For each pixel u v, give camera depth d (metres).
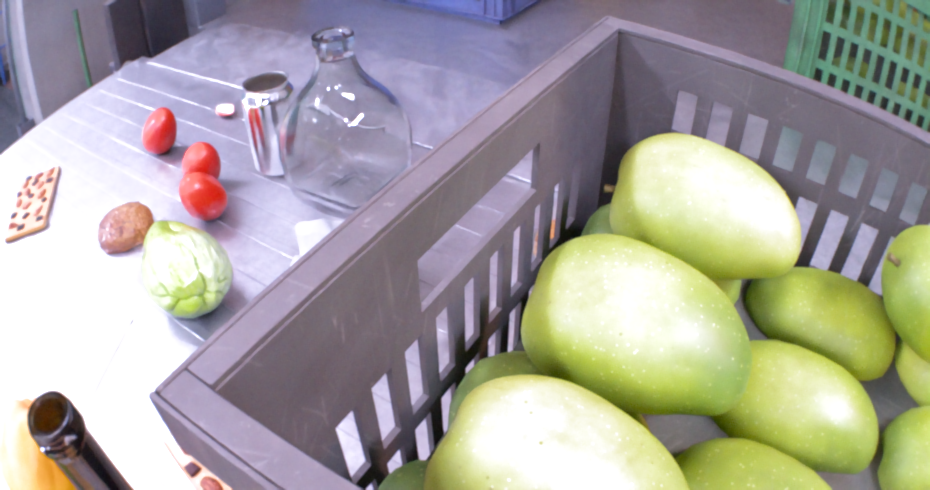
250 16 1.226
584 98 0.385
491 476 0.206
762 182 0.334
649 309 0.266
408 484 0.285
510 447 0.211
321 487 0.166
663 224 0.336
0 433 0.485
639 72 0.407
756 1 1.351
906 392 0.341
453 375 0.364
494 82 0.961
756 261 0.332
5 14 1.629
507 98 0.319
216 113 0.905
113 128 0.907
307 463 0.171
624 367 0.266
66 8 1.818
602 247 0.289
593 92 0.395
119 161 0.831
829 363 0.323
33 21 1.693
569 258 0.291
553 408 0.222
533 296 0.294
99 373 0.556
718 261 0.335
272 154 0.756
